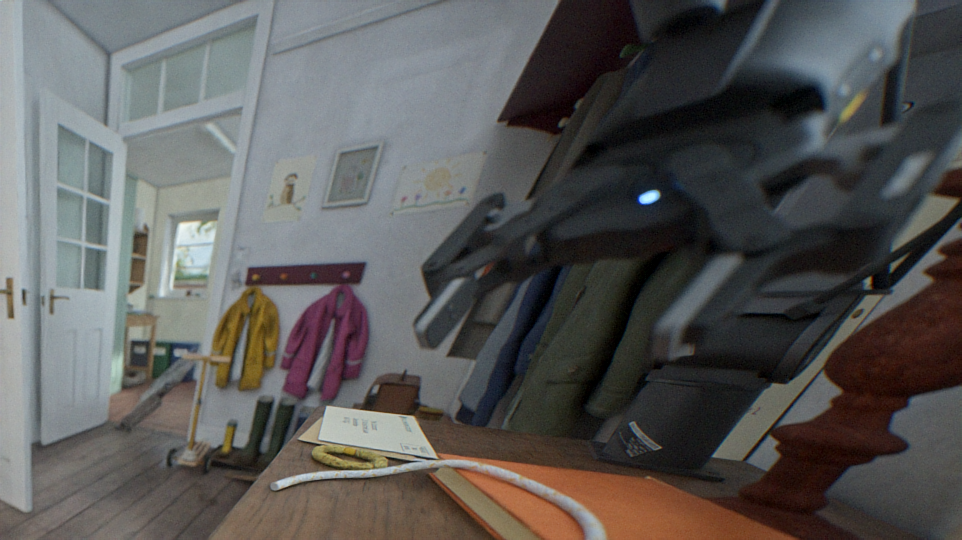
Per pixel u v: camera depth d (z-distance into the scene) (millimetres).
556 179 1221
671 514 267
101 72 2472
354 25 1828
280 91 2063
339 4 1842
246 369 2527
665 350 169
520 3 1557
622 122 199
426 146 1824
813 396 420
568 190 210
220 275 2503
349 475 373
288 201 2189
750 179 168
